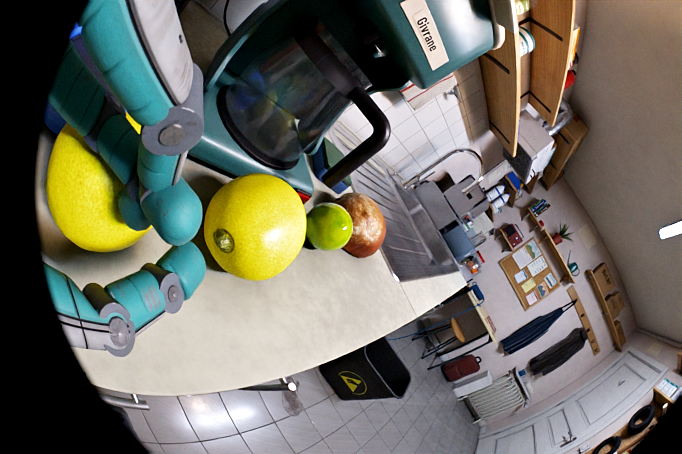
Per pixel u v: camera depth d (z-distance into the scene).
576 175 1.952
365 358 0.891
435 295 0.545
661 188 0.715
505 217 2.501
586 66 0.985
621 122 0.932
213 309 0.111
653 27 0.269
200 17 0.249
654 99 0.533
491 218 2.460
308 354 0.156
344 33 0.253
